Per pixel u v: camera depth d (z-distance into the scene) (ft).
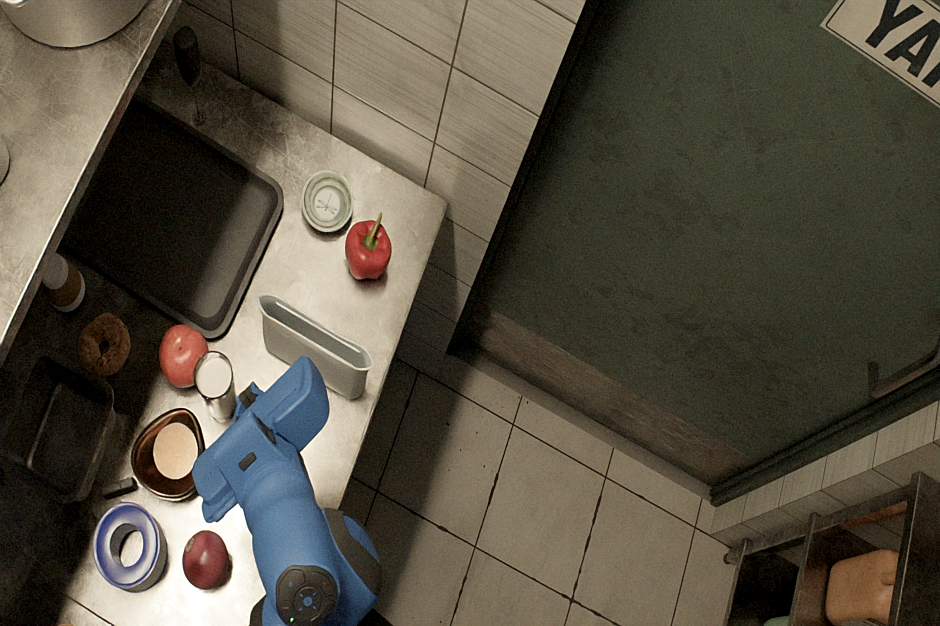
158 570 4.236
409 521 7.526
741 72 3.951
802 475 6.549
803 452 6.513
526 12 3.722
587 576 7.685
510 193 5.396
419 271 5.054
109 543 4.088
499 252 6.341
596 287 6.117
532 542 7.677
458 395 7.914
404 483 7.607
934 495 5.229
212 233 4.870
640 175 4.903
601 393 7.497
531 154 4.974
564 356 7.238
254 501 3.148
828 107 3.864
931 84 3.478
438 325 6.881
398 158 5.153
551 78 3.992
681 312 5.869
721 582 7.897
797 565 7.623
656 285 5.743
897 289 4.632
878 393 5.104
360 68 4.594
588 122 4.742
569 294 6.371
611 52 4.238
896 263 4.470
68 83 3.083
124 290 4.696
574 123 4.803
